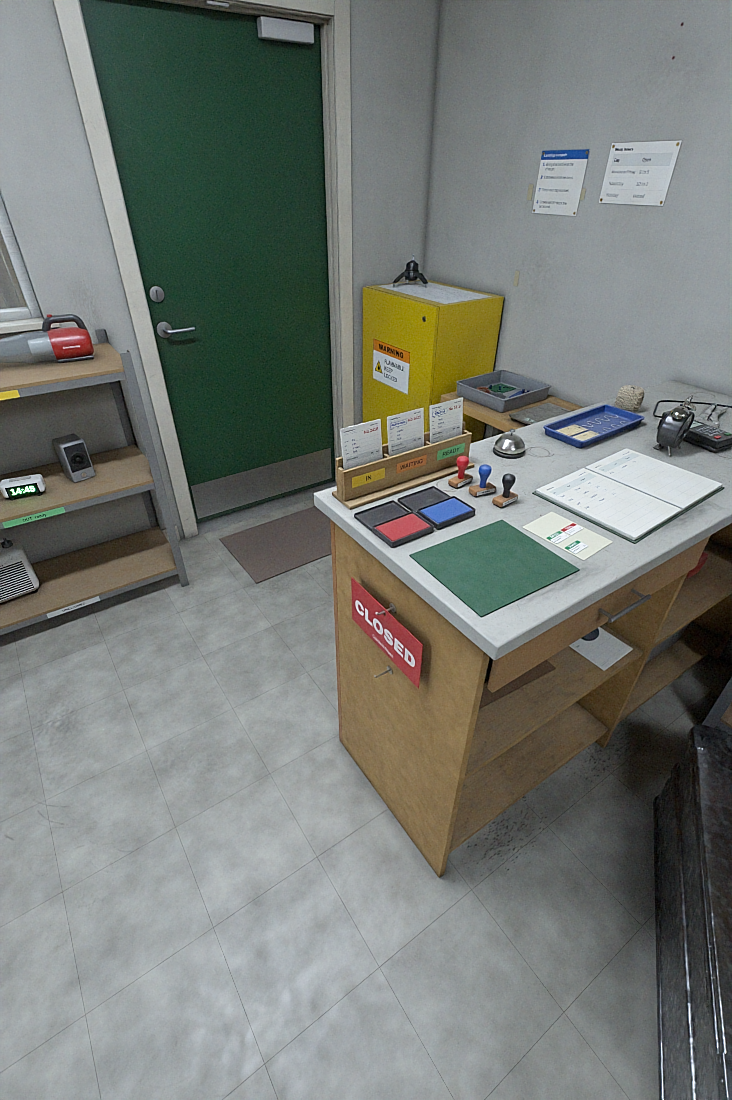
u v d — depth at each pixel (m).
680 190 1.706
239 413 2.675
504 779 1.569
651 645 1.475
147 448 2.030
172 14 1.816
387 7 2.095
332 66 2.091
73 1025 1.196
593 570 1.003
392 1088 1.115
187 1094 1.108
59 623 2.244
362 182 2.374
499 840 1.523
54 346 1.839
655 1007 1.224
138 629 2.216
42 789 1.646
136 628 2.221
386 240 2.575
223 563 2.588
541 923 1.358
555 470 1.336
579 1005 1.226
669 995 1.187
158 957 1.298
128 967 1.282
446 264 2.629
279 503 3.044
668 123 1.675
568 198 2.012
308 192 2.340
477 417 2.216
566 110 1.917
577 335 2.169
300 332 2.643
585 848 1.507
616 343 2.044
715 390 1.812
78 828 1.549
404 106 2.314
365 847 1.507
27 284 1.942
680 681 1.999
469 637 0.899
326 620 2.263
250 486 2.926
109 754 1.744
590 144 1.887
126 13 1.754
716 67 1.536
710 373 1.807
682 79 1.610
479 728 1.291
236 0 1.825
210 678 2.004
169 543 2.516
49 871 1.455
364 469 1.173
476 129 2.245
